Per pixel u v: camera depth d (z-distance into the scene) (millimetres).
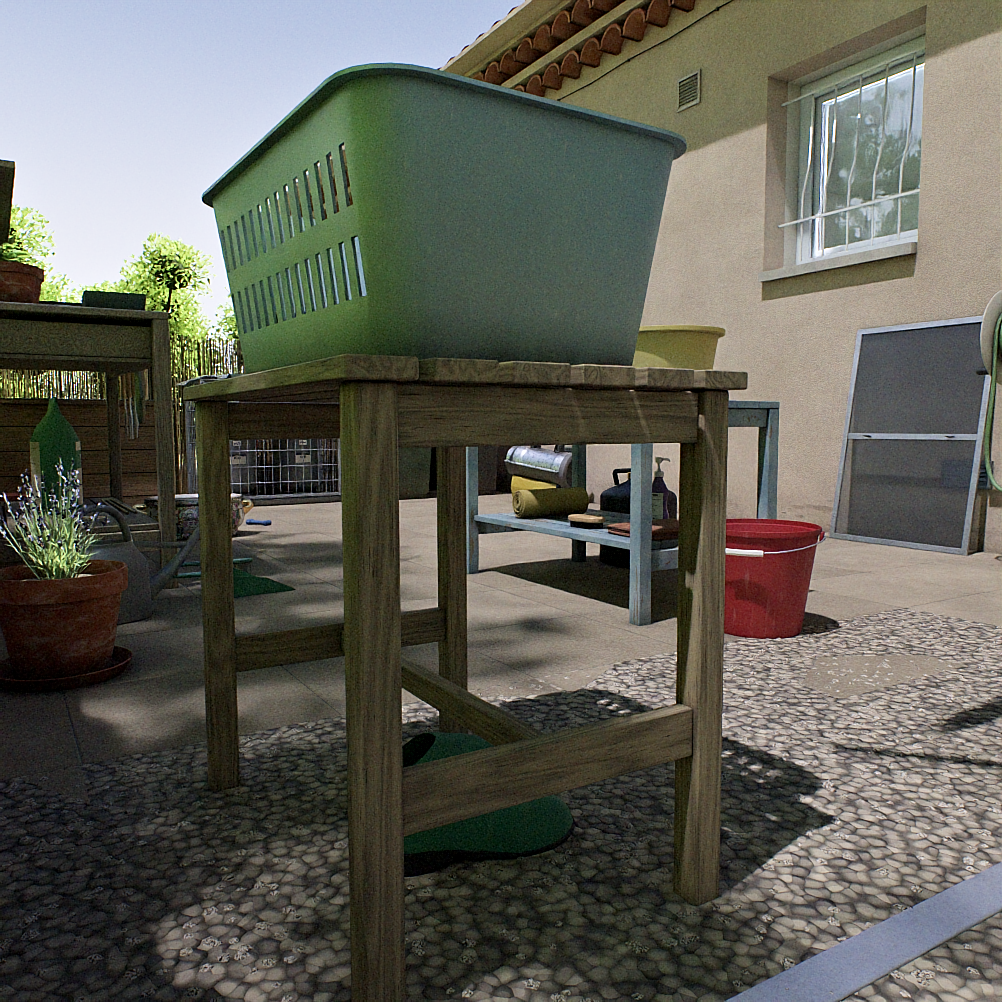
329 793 1125
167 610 2256
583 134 764
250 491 5723
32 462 2857
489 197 725
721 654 848
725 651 1825
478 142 708
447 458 1278
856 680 1611
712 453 821
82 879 913
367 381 631
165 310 5840
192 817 1057
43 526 1585
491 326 752
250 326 989
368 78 666
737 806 1082
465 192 711
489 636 1963
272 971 758
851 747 1279
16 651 1579
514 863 943
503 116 716
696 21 4386
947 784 1146
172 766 1217
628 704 1480
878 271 3580
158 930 820
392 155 679
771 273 4016
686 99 4527
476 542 2799
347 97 682
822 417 3855
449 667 1307
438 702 950
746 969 755
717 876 868
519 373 684
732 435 4328
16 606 1548
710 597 834
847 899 869
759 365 4155
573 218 777
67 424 2841
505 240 742
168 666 1727
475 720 877
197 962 771
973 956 775
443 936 809
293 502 5344
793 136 4151
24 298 2387
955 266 3296
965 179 3246
